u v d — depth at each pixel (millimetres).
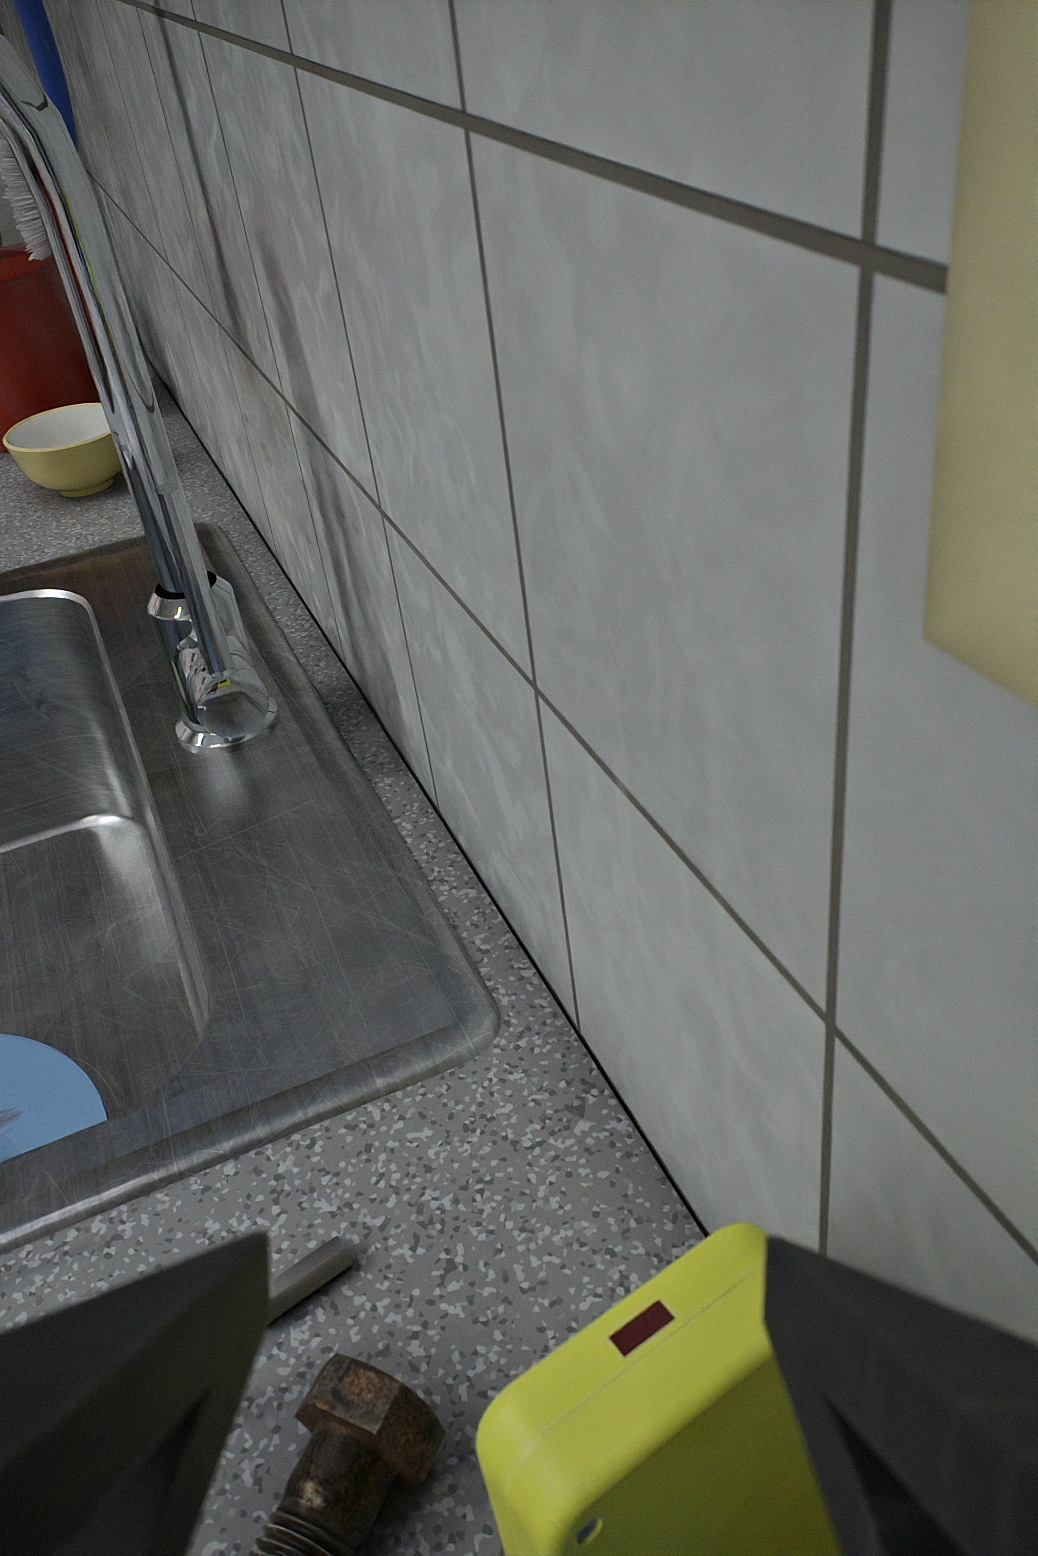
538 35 241
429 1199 416
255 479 788
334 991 494
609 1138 426
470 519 382
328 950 513
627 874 351
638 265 232
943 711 188
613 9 213
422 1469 329
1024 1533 81
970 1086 216
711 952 310
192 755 641
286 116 433
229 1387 124
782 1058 290
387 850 558
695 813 290
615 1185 412
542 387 294
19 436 944
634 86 214
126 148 844
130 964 778
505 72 260
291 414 602
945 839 198
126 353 539
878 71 159
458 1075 456
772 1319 133
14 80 477
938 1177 238
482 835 509
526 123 258
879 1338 104
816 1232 306
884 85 159
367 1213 415
